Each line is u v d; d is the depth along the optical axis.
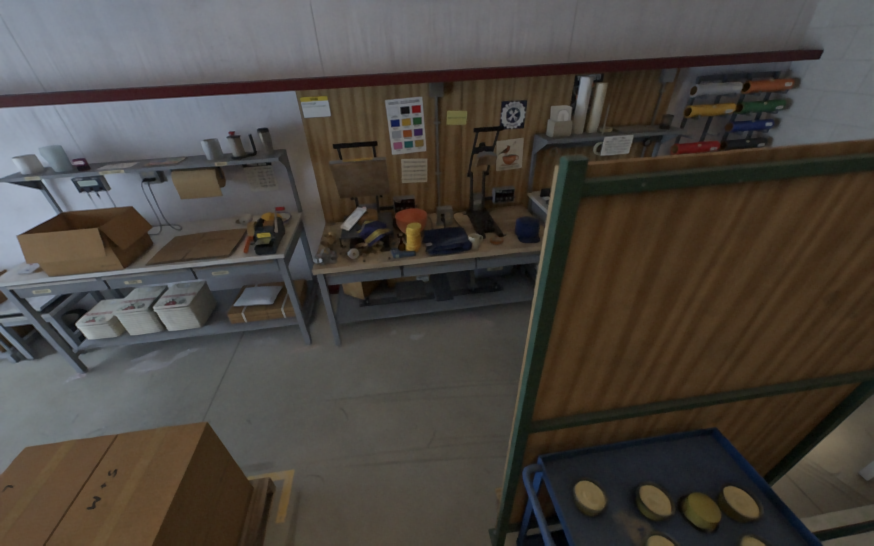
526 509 1.330
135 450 1.354
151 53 2.215
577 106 2.613
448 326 2.934
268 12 2.181
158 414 2.326
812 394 1.243
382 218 2.635
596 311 0.851
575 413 1.098
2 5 2.003
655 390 1.087
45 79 2.216
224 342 2.885
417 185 2.911
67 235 2.041
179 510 1.226
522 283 3.076
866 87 2.379
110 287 2.323
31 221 2.683
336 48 2.332
